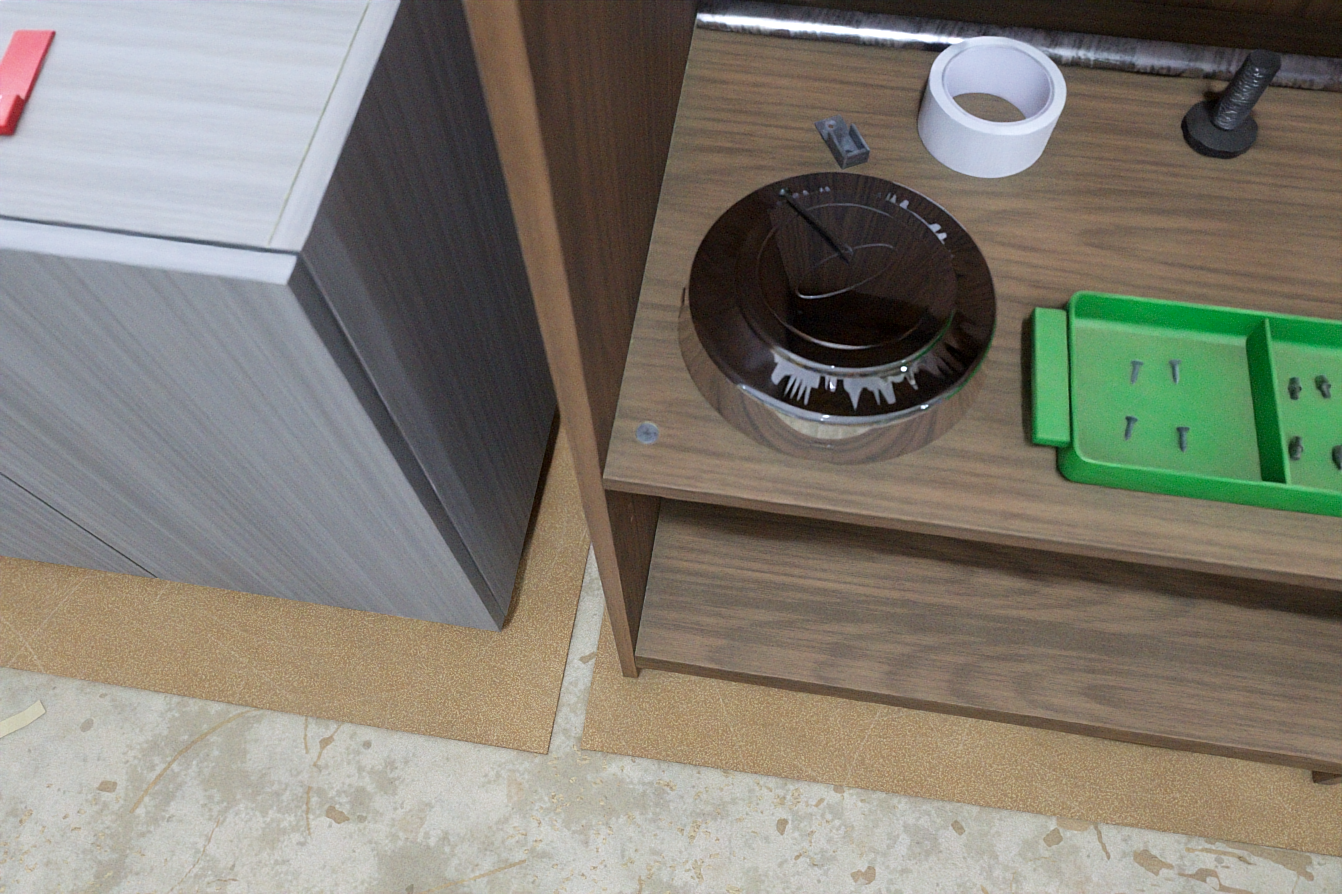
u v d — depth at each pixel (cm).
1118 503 63.4
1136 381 66.8
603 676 116.5
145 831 110.0
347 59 56.8
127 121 54.9
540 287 45.9
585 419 57.4
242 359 58.5
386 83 58.5
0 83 55.9
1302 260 71.7
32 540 105.1
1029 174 75.6
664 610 108.3
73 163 53.5
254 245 51.0
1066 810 109.3
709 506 113.7
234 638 119.1
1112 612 107.6
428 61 64.7
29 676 117.9
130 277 52.0
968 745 112.5
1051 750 112.1
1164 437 64.9
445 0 66.2
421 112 64.6
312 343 55.3
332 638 119.0
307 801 111.2
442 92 68.0
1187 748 105.0
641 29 56.6
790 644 106.4
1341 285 70.7
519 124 36.5
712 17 81.8
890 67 80.8
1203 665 104.9
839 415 61.2
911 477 64.4
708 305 64.9
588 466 63.4
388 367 64.8
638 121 60.0
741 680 109.0
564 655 117.7
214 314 54.1
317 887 107.2
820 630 107.1
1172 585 108.8
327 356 56.4
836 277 63.6
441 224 71.4
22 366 64.6
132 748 114.0
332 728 114.7
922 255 64.7
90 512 92.4
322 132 54.3
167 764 113.1
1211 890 105.9
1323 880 106.2
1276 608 107.5
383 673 117.0
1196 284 70.9
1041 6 83.8
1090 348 68.0
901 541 111.5
